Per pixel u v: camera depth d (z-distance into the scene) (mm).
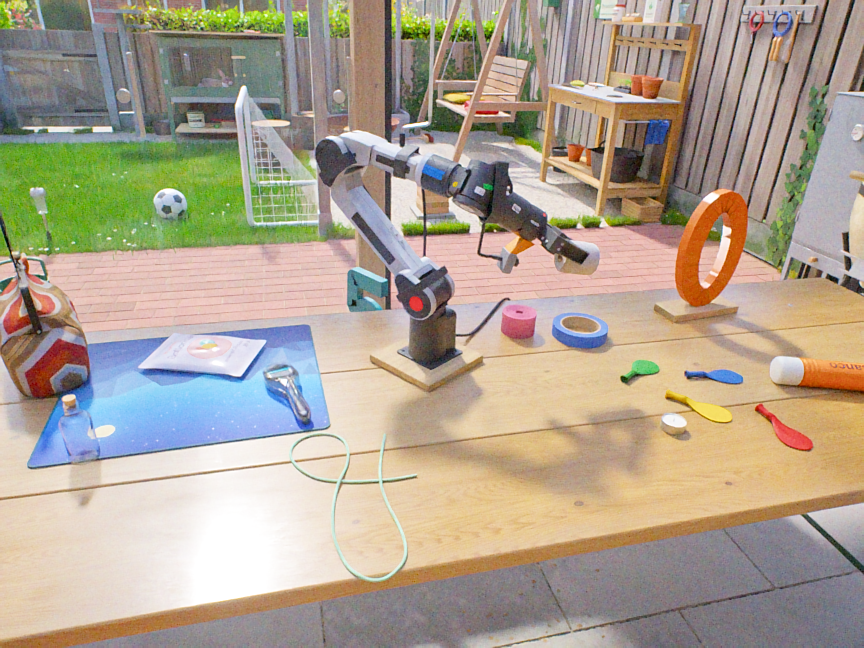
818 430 975
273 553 716
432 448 901
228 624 1479
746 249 4108
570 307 1367
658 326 1295
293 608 1525
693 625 1519
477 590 1591
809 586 1638
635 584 1624
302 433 923
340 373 1082
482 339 1216
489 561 728
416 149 987
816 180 2952
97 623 628
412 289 1023
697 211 1248
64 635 622
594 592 1597
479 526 765
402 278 1027
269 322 1252
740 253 1323
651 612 1548
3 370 1055
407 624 1495
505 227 975
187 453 873
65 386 984
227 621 1486
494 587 1601
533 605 1555
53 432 901
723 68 4174
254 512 774
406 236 4159
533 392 1047
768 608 1571
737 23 4017
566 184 5661
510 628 1494
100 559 700
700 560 1705
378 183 2573
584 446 918
